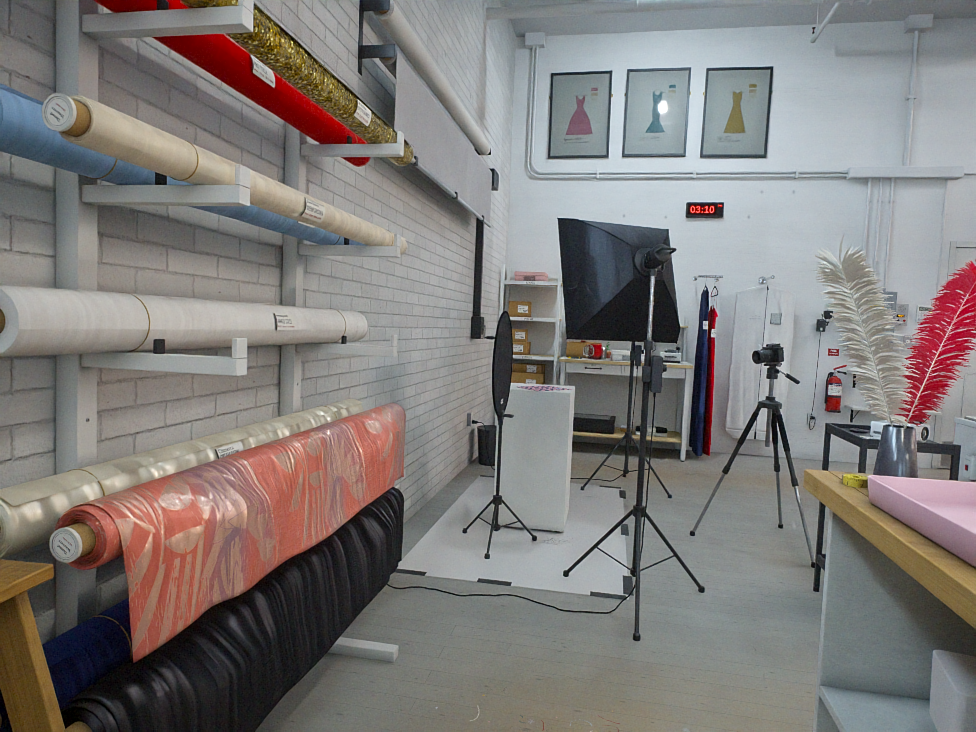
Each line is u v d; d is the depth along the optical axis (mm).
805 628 2559
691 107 6193
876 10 5652
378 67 2935
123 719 1049
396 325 3364
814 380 6111
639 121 6279
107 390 1452
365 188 2859
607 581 2950
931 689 1103
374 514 2162
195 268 1733
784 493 4760
